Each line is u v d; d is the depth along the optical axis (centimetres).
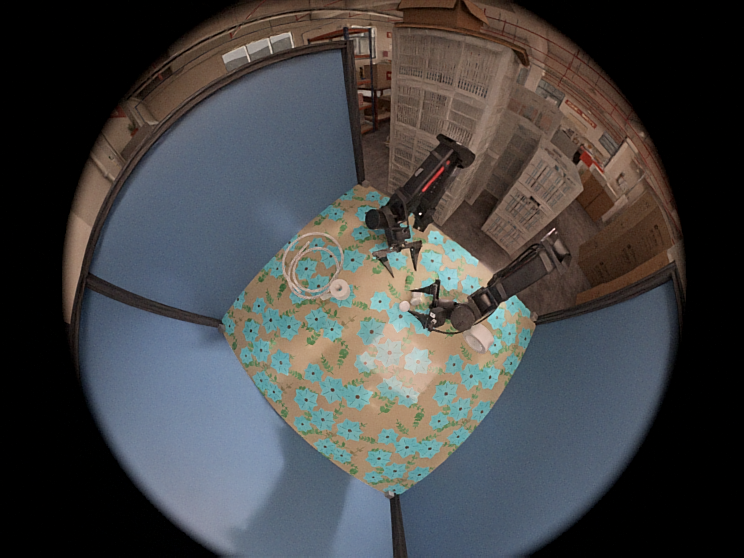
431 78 51.4
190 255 35.0
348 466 42.8
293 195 57.3
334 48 17.8
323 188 66.7
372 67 119.2
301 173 52.8
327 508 20.6
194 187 25.3
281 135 35.9
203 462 11.3
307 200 64.7
